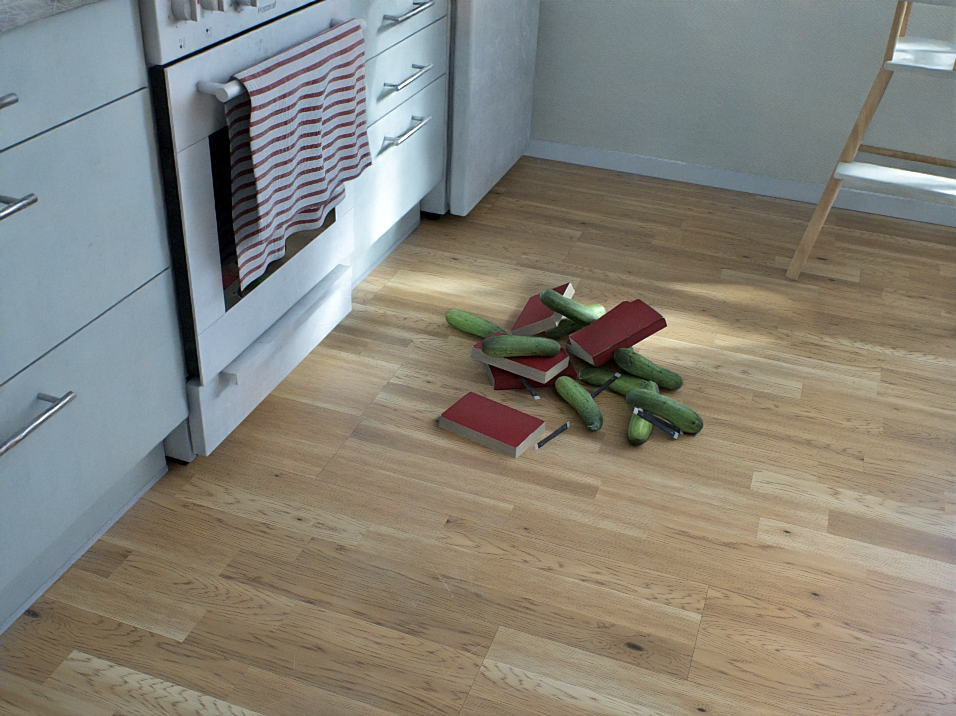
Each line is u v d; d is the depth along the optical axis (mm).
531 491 1847
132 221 1494
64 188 1341
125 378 1560
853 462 1964
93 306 1450
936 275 2686
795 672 1512
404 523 1758
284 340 1924
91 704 1408
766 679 1498
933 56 2427
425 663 1496
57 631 1517
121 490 1729
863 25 2803
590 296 2501
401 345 2263
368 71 2151
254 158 1570
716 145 3101
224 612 1564
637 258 2695
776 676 1504
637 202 3022
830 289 2590
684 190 3119
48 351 1385
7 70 1205
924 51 2465
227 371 1783
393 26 2223
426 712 1422
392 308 2406
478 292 2493
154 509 1760
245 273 1719
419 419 2024
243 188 1661
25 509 1404
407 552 1696
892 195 2996
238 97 1588
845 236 2876
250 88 1529
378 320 2354
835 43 2850
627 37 3035
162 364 1648
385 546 1706
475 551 1705
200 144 1565
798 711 1451
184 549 1679
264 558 1669
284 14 1770
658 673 1499
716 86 3016
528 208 2948
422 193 2611
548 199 3012
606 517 1794
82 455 1499
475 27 2522
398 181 2440
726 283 2593
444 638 1539
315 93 1707
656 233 2837
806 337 2373
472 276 2565
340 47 1784
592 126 3204
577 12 3050
